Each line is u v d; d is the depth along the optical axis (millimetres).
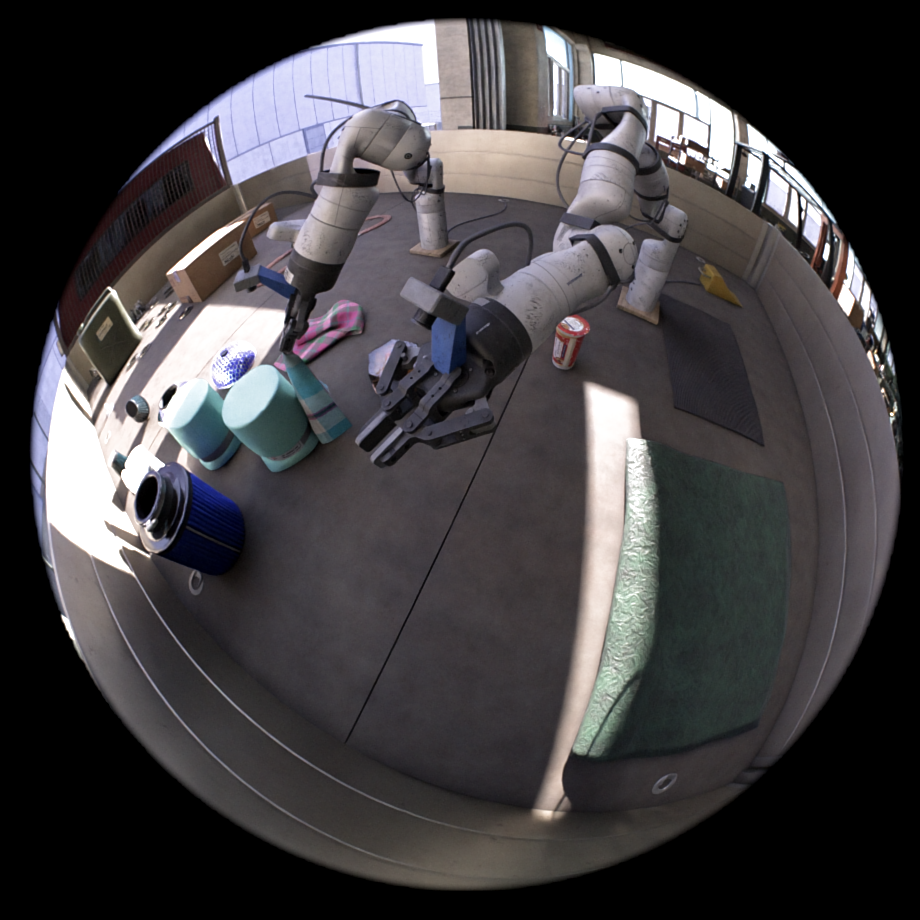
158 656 216
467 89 1109
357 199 260
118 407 745
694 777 225
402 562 491
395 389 307
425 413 269
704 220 885
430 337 728
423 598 463
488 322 258
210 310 941
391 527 519
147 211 763
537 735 347
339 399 651
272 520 526
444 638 432
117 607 207
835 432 426
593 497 530
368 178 244
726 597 414
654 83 1671
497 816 234
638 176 368
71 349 621
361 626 440
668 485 513
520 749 336
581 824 199
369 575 481
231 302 938
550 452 574
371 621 445
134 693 97
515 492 541
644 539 463
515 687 390
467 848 136
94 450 568
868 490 236
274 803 110
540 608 449
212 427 517
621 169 240
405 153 225
